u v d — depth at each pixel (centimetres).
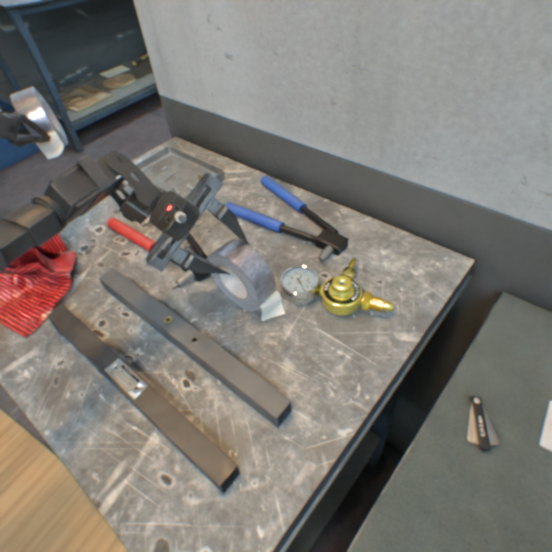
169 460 52.2
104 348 61.4
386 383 57.2
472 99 57.6
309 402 56.1
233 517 47.2
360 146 74.9
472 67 55.3
